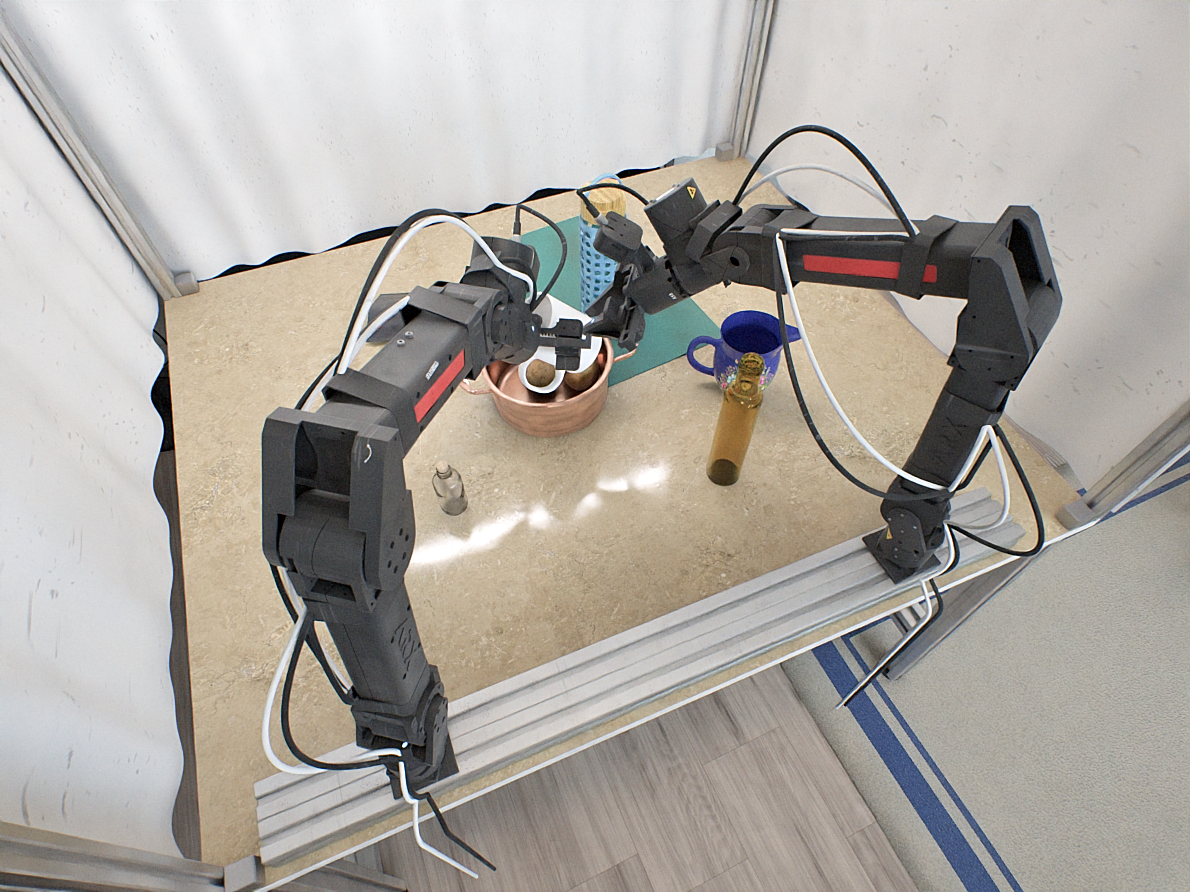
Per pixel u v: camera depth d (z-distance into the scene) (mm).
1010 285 535
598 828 1363
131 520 850
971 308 562
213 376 1125
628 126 1392
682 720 1483
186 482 1002
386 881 1171
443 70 1157
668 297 790
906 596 890
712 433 1049
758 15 1259
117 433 935
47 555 665
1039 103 865
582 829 1362
